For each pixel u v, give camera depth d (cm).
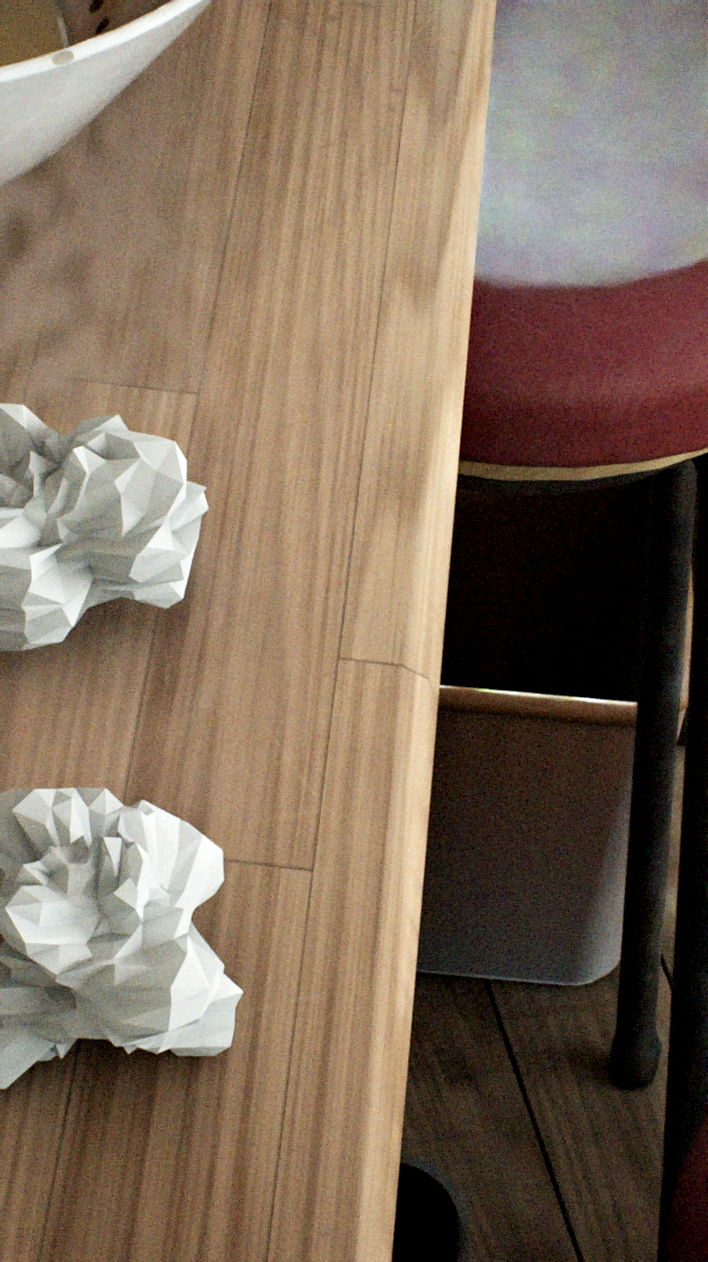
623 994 173.1
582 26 134.2
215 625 58.4
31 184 68.3
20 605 56.0
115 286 65.8
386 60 73.1
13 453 57.1
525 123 128.6
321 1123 50.0
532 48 132.7
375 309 65.9
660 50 133.2
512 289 119.5
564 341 118.8
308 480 61.7
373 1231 48.7
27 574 55.8
